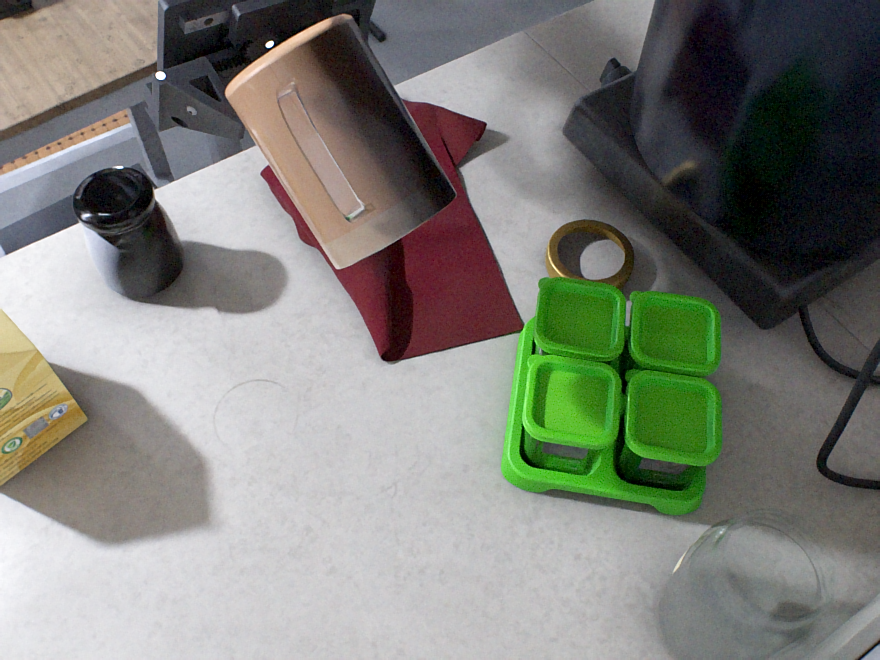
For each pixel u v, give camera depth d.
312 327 0.688
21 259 0.719
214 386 0.657
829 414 0.654
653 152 0.665
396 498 0.610
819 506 0.613
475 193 0.770
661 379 0.579
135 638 0.554
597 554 0.591
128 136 2.011
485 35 2.239
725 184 0.612
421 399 0.654
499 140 0.807
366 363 0.671
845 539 0.600
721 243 0.668
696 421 0.569
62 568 0.577
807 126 0.538
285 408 0.648
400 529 0.598
